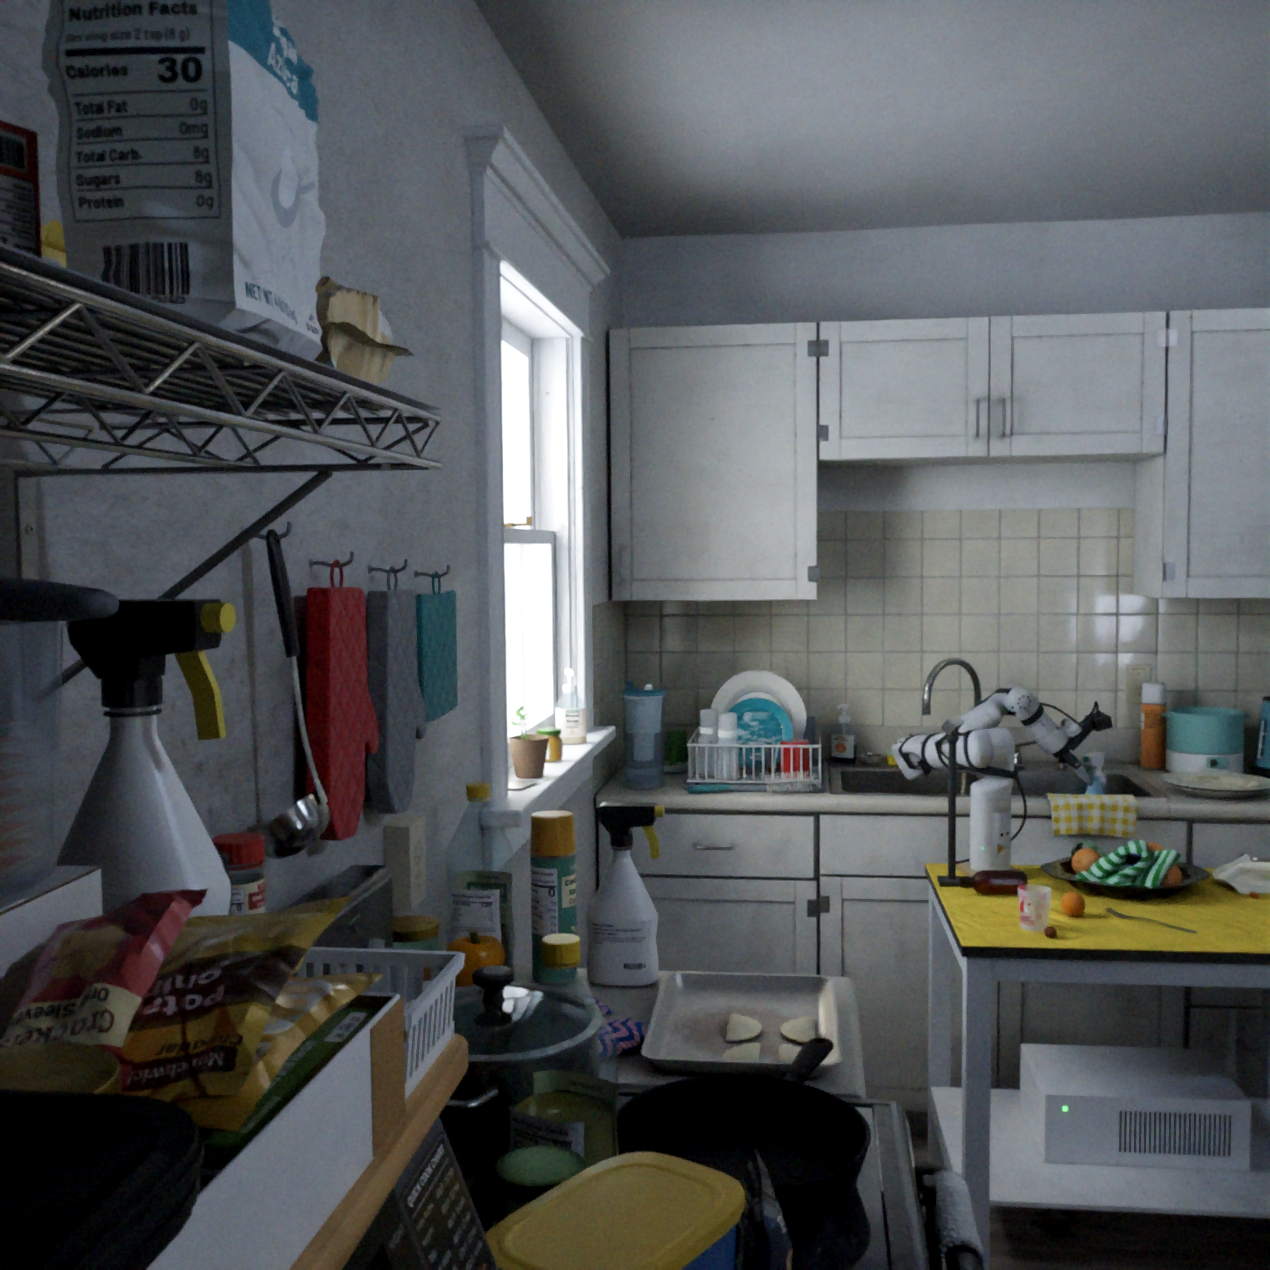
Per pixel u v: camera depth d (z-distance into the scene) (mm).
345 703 1495
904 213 3679
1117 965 2541
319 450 1536
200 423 938
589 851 3382
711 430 3611
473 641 2231
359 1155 613
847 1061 1620
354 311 835
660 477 3638
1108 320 3450
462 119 2163
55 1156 370
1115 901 2869
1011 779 3058
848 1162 1337
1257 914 2758
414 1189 709
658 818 3417
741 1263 1074
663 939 3441
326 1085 574
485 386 2240
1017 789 3706
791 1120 1421
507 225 2384
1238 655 3789
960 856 3320
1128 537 3810
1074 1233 2970
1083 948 2537
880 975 3372
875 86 2671
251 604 1350
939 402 3526
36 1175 361
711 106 2779
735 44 2438
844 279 3872
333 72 1582
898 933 3358
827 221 3753
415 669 1757
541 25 2337
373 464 878
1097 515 3816
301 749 1482
